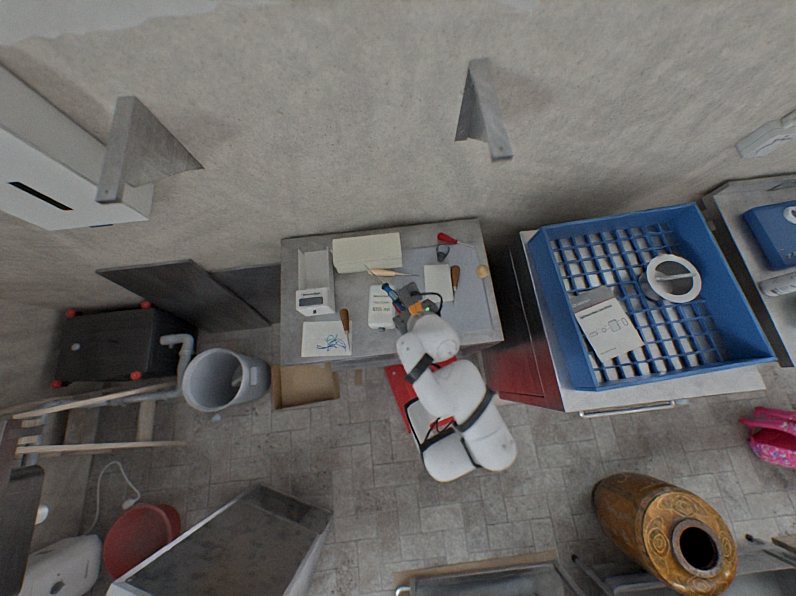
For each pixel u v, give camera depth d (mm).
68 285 1320
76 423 1514
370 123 676
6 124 482
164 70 523
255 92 578
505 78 607
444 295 1004
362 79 577
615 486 1372
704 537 1257
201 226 994
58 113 562
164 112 597
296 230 1085
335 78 569
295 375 1789
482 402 497
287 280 1056
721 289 827
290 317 1018
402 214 1060
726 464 1603
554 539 1527
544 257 864
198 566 958
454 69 578
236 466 1660
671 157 916
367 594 1481
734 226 1073
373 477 1628
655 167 957
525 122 722
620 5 504
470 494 1593
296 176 815
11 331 1404
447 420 1000
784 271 1020
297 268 1069
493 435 482
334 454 1665
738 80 674
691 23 544
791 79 687
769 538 1506
